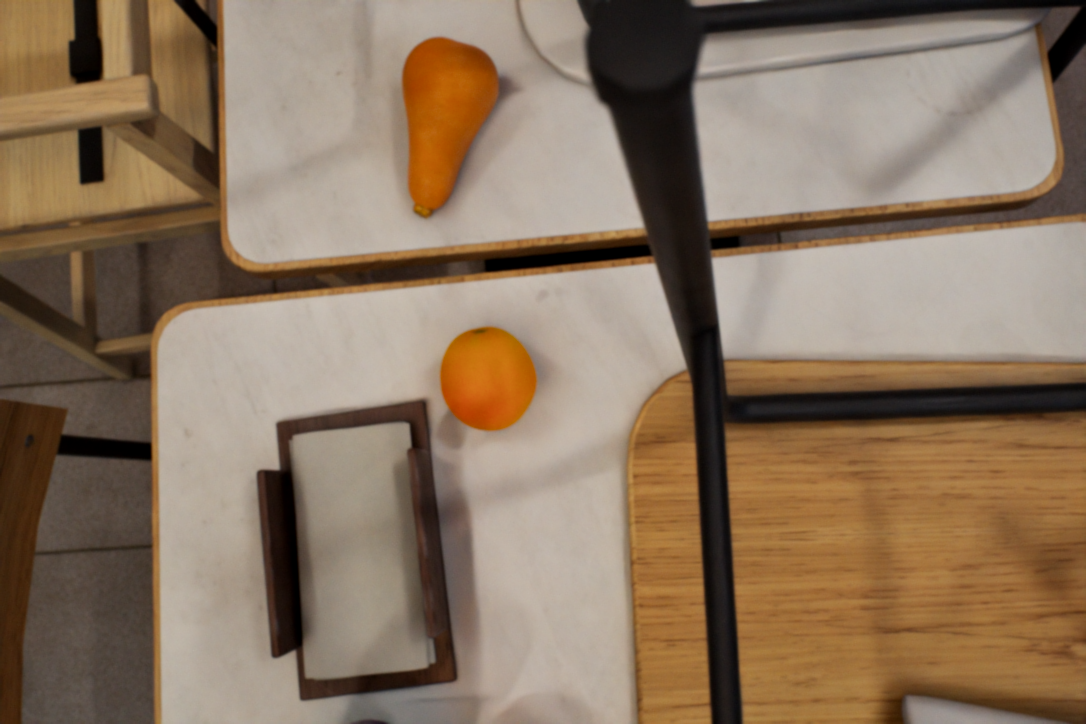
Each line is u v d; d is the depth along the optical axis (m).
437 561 0.583
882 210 0.618
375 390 0.628
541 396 0.617
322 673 0.585
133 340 1.292
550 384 0.618
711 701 0.336
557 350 0.621
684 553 0.581
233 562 0.617
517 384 0.563
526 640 0.593
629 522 0.590
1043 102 0.619
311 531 0.600
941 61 0.629
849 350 0.604
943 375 0.585
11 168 0.935
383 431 0.607
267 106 0.668
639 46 0.167
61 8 0.959
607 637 0.589
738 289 0.617
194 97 0.929
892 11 0.609
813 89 0.634
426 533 0.562
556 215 0.636
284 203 0.655
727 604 0.337
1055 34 1.387
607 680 0.585
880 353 0.602
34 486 0.750
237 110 0.669
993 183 0.613
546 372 0.619
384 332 0.633
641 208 0.239
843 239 0.617
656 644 0.574
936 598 0.564
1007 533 0.566
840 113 0.630
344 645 0.586
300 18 0.677
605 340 0.619
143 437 1.411
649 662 0.573
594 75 0.172
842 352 0.604
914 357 0.600
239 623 0.611
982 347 0.597
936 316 0.603
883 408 0.565
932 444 0.579
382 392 0.627
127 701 1.350
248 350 0.640
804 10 0.610
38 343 1.450
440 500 0.612
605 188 0.636
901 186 0.618
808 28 0.629
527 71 0.655
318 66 0.669
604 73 0.167
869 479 0.579
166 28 0.944
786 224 0.627
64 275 1.465
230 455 0.629
